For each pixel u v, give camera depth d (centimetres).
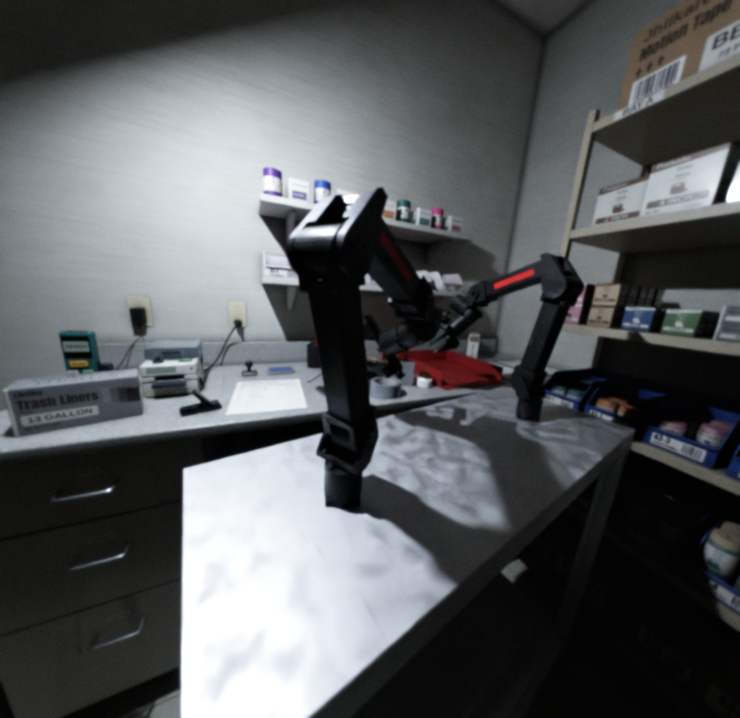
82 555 63.7
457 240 136.2
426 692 68.9
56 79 82.4
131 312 99.6
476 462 54.0
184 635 24.6
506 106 149.2
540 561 118.1
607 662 96.6
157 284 104.1
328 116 114.7
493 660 75.9
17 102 80.4
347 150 120.9
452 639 80.0
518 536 38.1
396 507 41.1
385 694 68.1
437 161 139.9
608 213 95.7
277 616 26.5
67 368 77.9
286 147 111.1
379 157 127.4
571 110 139.0
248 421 69.9
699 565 76.7
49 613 63.7
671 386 103.2
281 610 27.0
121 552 67.1
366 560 32.6
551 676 92.0
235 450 131.6
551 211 150.2
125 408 66.6
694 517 86.7
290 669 22.8
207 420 68.4
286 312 126.4
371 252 31.3
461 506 42.2
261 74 102.3
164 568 72.4
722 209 67.1
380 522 38.2
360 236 29.1
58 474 58.2
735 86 69.9
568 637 90.0
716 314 76.8
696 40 73.2
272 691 21.5
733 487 67.2
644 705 86.6
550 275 65.7
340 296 30.6
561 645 89.3
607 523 95.2
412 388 102.5
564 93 141.7
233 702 20.8
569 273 69.3
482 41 134.9
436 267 154.8
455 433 65.2
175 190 99.9
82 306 96.8
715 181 69.5
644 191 86.7
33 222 87.3
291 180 98.1
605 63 125.3
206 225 106.2
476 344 154.1
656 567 81.0
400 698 67.6
